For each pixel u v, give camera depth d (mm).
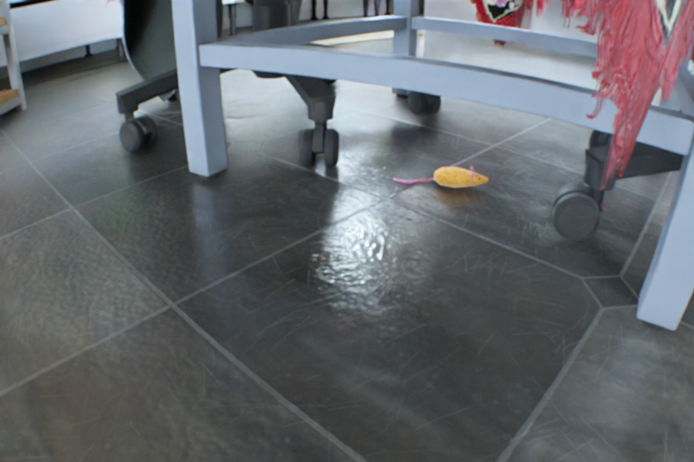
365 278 400
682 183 273
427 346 328
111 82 1235
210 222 486
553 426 261
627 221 492
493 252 435
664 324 317
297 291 384
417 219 491
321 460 248
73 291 379
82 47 1949
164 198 539
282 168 612
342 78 407
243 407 280
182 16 477
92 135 779
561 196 448
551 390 286
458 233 466
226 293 381
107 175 608
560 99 308
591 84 946
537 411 272
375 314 359
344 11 3092
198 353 321
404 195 541
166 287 387
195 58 495
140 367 306
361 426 269
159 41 907
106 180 593
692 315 342
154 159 654
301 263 420
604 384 286
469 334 338
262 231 470
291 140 710
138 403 278
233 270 410
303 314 359
